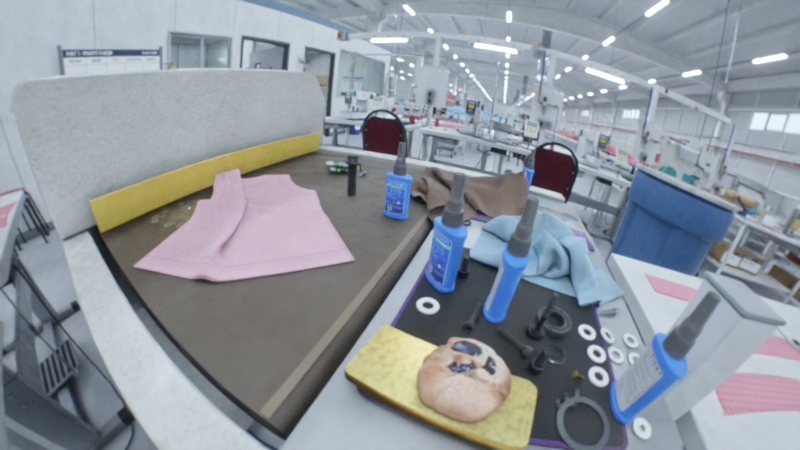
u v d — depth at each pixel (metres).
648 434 0.100
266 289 0.224
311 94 0.660
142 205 0.283
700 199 0.654
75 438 0.286
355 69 6.359
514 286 0.195
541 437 0.115
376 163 0.674
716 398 0.147
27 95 0.101
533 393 0.139
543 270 0.271
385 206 0.395
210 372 0.133
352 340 0.198
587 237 0.399
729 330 0.101
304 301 0.220
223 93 0.402
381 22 12.878
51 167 0.149
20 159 0.858
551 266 0.285
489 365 0.134
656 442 0.094
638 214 0.978
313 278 0.251
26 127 0.110
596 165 2.150
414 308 0.224
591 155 2.126
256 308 0.200
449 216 0.222
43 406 0.229
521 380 0.141
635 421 0.112
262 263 0.254
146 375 0.102
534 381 0.156
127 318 0.132
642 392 0.104
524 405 0.123
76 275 0.144
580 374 0.158
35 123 0.119
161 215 0.311
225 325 0.174
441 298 0.239
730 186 5.368
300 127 0.666
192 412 0.095
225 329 0.171
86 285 0.140
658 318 0.292
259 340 0.171
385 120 2.034
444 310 0.224
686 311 0.156
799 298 1.107
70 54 0.980
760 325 0.086
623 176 2.099
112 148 0.228
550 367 0.167
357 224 0.364
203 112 0.374
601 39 9.187
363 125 2.162
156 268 0.205
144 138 0.277
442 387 0.121
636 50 8.583
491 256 0.290
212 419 0.097
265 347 0.167
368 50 6.530
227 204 0.333
